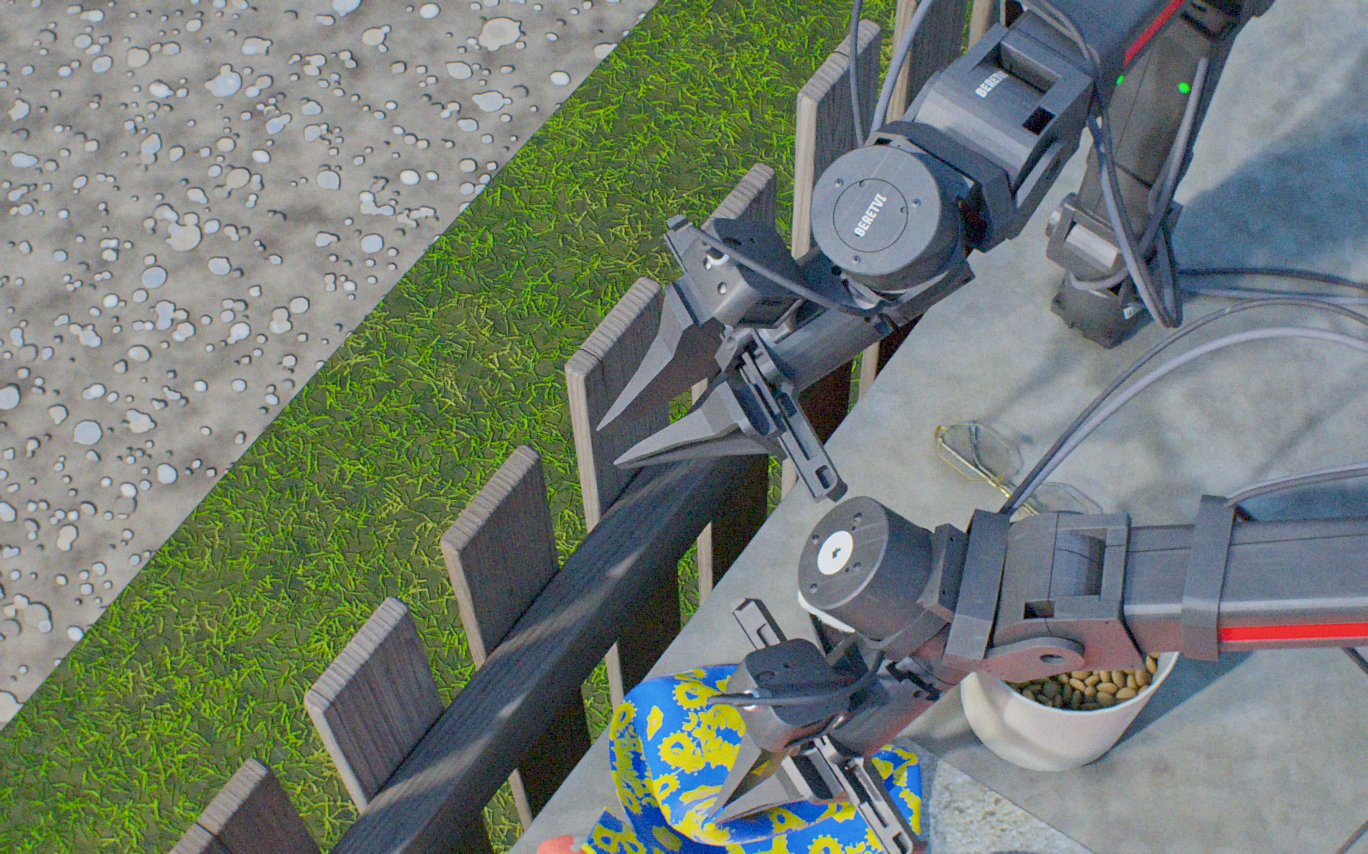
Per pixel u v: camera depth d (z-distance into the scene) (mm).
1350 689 1324
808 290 916
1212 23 1169
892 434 1428
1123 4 1036
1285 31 1594
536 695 1345
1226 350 1452
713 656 1352
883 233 950
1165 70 1221
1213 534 975
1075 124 1026
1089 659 1020
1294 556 955
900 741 1318
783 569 1381
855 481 1411
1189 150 1201
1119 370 1447
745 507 1691
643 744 1311
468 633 1326
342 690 1170
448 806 1310
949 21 1475
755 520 1740
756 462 1498
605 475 1358
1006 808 1294
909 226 946
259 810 1154
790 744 1035
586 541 1381
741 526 1712
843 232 956
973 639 1020
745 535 1738
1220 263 1488
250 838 1164
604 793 1309
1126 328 1449
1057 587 997
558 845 1212
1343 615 936
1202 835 1280
